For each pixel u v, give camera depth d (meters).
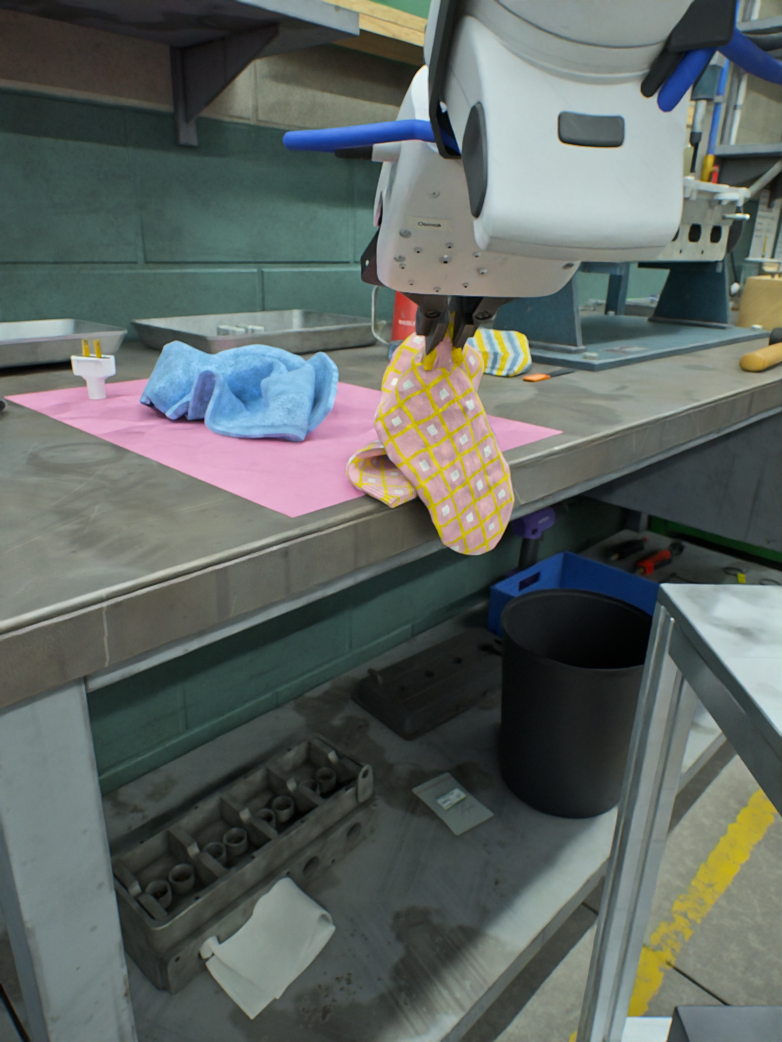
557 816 1.173
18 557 0.352
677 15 0.208
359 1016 0.866
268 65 1.068
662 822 0.751
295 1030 0.848
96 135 0.927
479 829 1.145
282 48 0.944
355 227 1.266
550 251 0.232
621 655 1.256
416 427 0.442
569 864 1.086
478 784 1.240
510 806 1.194
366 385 0.781
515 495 0.546
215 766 1.262
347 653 1.578
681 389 0.815
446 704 1.404
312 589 0.481
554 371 0.902
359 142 0.274
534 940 0.973
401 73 1.244
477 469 0.466
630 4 0.201
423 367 0.441
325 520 0.411
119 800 1.180
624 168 0.224
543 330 0.997
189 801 1.183
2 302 0.904
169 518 0.406
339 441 0.566
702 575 2.053
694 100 1.234
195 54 0.943
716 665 0.575
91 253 0.964
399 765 1.278
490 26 0.218
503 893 1.035
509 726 1.184
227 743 1.319
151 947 0.862
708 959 1.144
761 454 1.577
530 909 1.011
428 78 0.252
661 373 0.912
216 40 0.907
